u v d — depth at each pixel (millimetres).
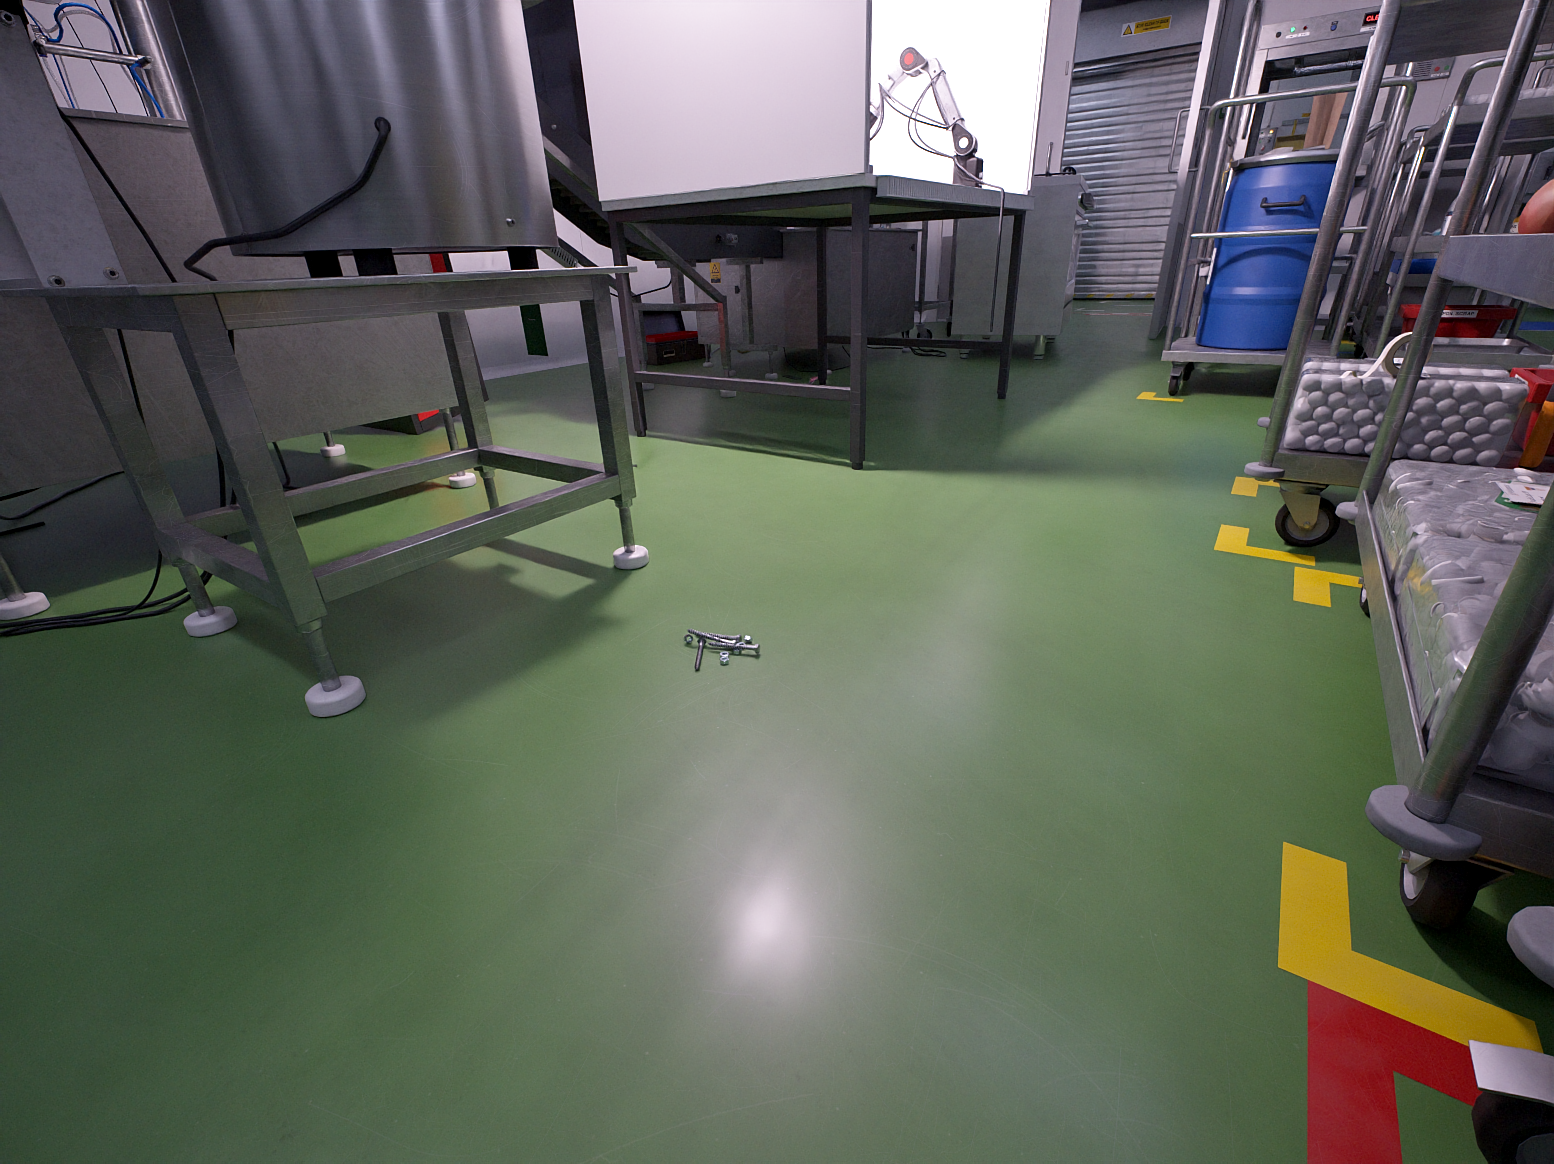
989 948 591
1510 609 428
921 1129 471
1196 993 550
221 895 669
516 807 765
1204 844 686
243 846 725
